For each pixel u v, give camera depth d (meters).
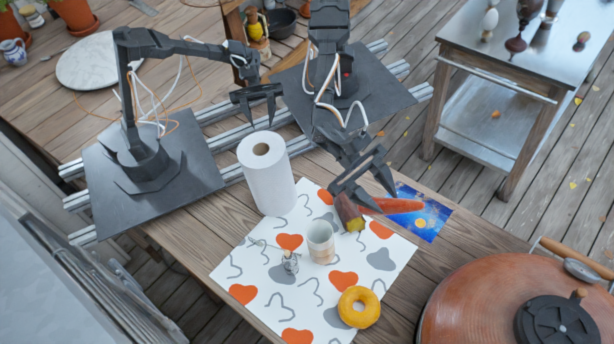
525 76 1.616
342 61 1.311
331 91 0.926
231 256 1.144
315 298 1.054
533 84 1.617
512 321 0.765
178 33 1.783
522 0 1.483
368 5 3.315
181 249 1.173
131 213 1.204
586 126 2.414
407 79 2.782
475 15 1.776
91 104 1.568
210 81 1.581
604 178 2.204
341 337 0.993
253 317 1.042
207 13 1.851
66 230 1.755
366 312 0.987
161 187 1.239
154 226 1.226
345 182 0.847
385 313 1.017
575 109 2.497
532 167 2.286
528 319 0.730
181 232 1.206
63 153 1.434
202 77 1.599
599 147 2.321
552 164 2.285
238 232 1.188
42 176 1.556
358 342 0.984
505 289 0.810
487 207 2.169
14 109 1.593
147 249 1.646
